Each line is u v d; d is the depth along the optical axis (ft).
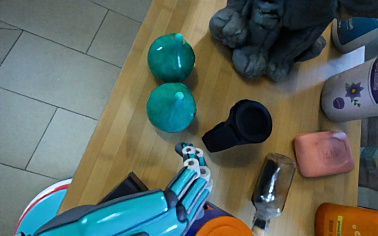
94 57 3.478
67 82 3.277
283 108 1.051
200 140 0.900
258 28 0.836
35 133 3.011
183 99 0.686
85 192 0.746
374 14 0.486
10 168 2.844
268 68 0.998
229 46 0.957
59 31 3.420
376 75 0.864
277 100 1.052
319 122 1.091
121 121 0.832
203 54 0.999
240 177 0.910
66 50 3.381
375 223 0.722
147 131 0.850
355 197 1.045
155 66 0.776
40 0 3.452
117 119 0.830
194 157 0.427
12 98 3.034
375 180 2.340
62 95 3.216
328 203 0.951
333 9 0.599
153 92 0.743
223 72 1.006
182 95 0.636
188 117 0.742
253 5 0.851
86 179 0.756
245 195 0.898
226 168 0.903
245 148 0.947
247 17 0.909
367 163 2.330
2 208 2.727
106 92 3.397
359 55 1.289
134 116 0.850
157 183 0.816
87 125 3.214
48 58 3.283
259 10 0.809
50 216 2.436
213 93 0.967
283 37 0.916
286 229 0.912
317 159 0.924
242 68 0.941
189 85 0.944
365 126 2.483
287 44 0.913
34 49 3.259
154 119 0.731
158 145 0.849
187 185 0.367
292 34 0.882
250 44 0.915
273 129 1.008
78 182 0.747
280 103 1.053
